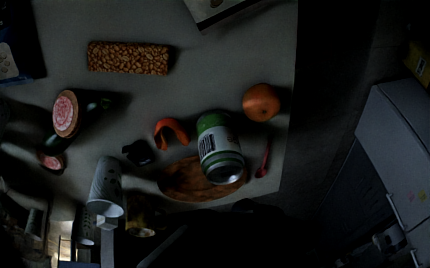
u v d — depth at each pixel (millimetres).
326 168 2289
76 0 213
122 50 269
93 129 367
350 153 2146
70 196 510
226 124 364
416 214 1040
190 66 326
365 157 1775
